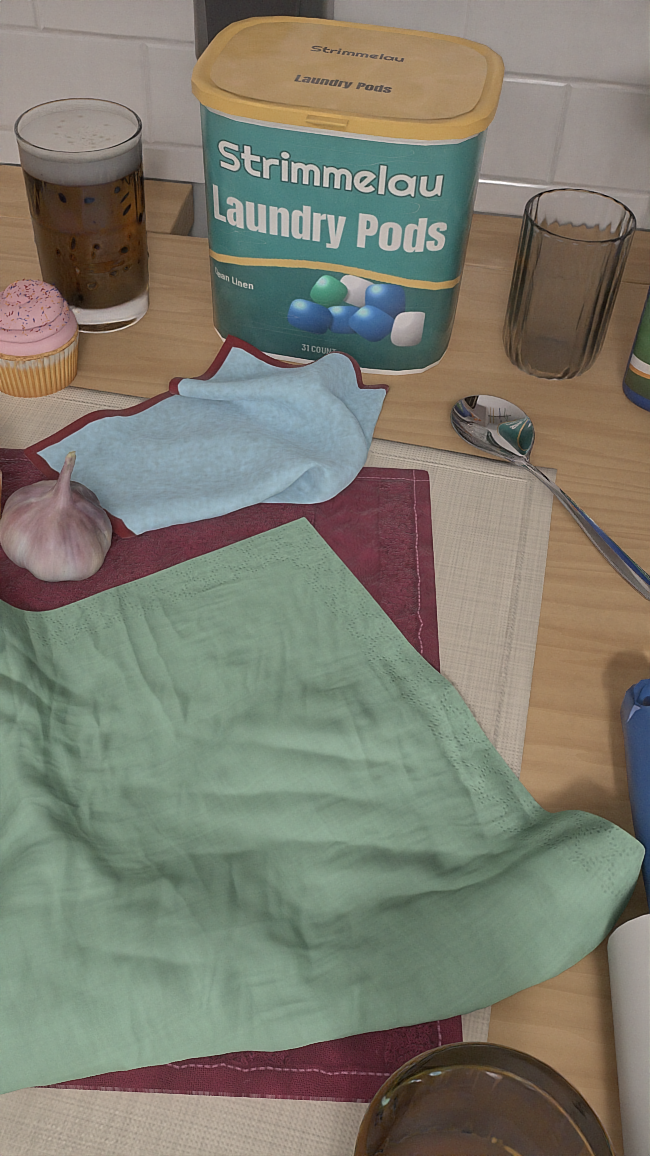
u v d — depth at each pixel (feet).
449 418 2.254
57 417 2.204
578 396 2.322
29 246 2.645
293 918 1.444
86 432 2.130
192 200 2.908
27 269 2.575
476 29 2.531
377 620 1.844
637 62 2.535
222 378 2.306
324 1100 1.332
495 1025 1.406
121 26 2.633
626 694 1.647
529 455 2.148
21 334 2.148
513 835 1.578
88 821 1.528
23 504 1.807
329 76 2.067
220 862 1.498
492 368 2.378
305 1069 1.345
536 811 1.618
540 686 1.786
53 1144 1.289
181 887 1.429
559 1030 1.405
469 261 2.676
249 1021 1.333
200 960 1.339
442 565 1.963
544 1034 1.401
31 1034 1.288
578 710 1.756
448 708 1.711
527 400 2.306
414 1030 1.382
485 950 1.395
